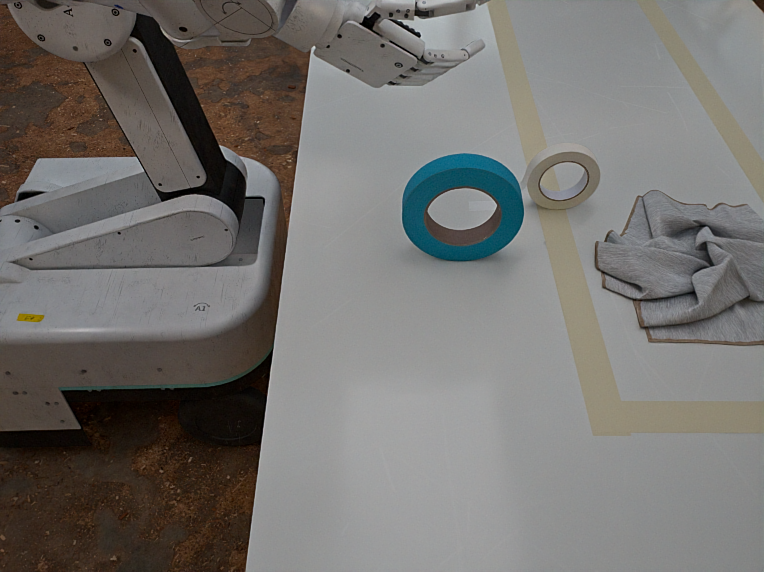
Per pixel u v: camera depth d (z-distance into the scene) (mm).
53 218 1354
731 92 1025
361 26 635
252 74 2475
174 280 1215
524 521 558
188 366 1191
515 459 597
